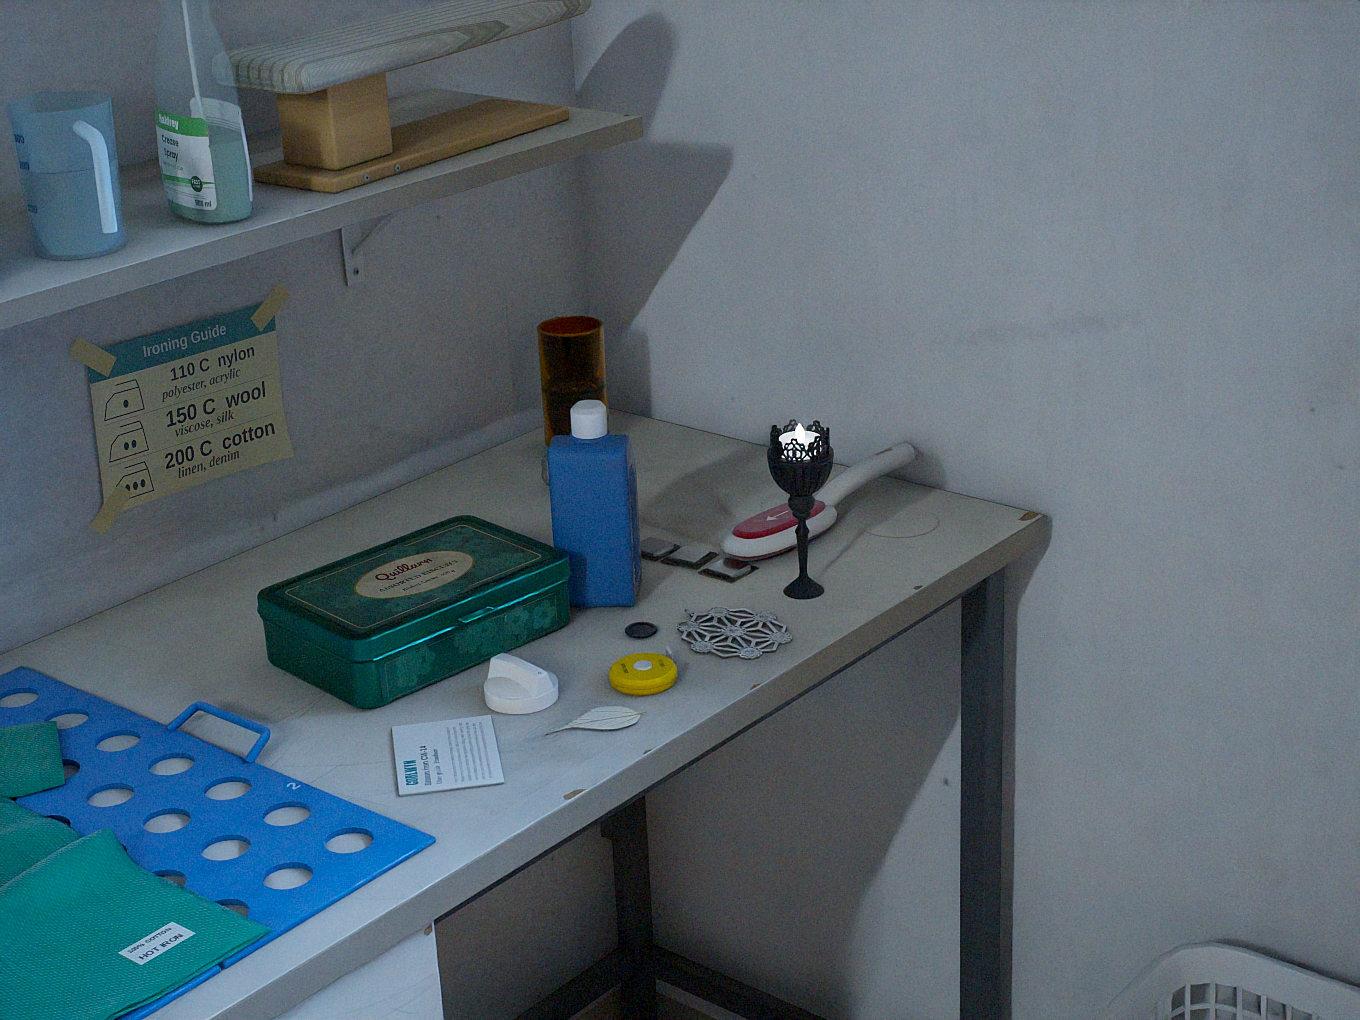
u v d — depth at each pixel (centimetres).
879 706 220.8
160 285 186.6
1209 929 202.8
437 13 180.4
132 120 180.9
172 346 188.4
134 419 187.1
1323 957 195.6
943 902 223.6
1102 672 201.5
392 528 201.6
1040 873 214.0
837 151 202.2
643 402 228.8
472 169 175.6
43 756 161.1
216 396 193.3
